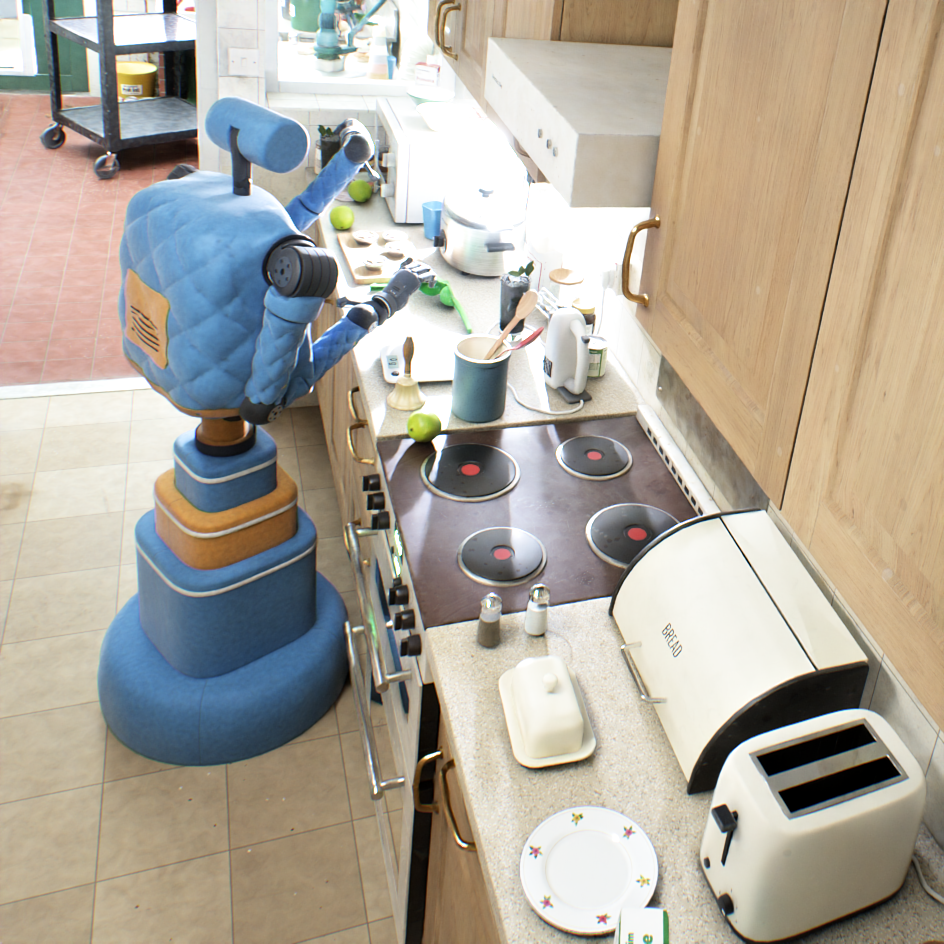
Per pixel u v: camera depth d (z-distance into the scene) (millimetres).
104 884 2218
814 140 1189
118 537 3140
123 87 6312
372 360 2501
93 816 2349
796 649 1595
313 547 2604
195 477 2410
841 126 1126
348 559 3204
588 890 1385
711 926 1374
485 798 1493
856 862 1361
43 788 2390
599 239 2791
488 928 1557
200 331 2150
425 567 1905
